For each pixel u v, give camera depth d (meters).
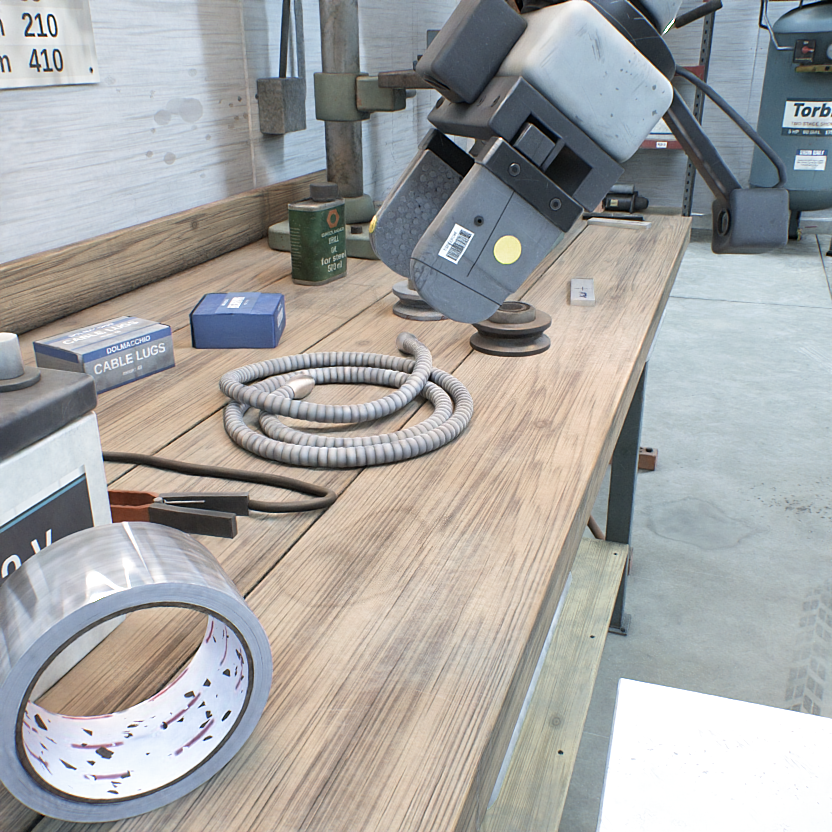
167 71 1.357
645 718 0.533
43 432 0.450
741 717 0.534
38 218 1.145
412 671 0.495
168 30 1.348
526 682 0.541
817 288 4.746
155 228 1.273
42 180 1.144
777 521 2.478
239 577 0.582
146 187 1.341
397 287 1.132
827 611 2.094
